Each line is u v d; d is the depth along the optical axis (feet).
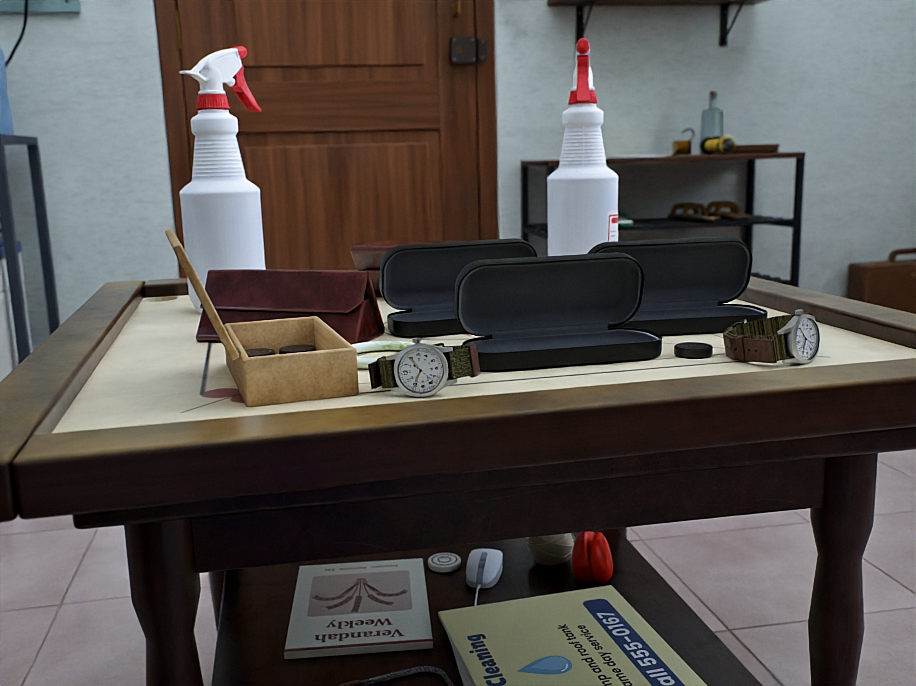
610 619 3.148
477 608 3.249
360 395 2.130
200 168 3.218
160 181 8.623
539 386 2.164
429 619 3.249
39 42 8.216
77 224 8.560
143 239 8.693
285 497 1.949
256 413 2.007
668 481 2.247
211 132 3.195
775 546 5.014
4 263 7.453
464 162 9.130
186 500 1.652
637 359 2.384
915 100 9.894
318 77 8.751
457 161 9.115
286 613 3.377
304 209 8.937
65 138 8.403
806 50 9.559
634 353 2.376
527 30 8.988
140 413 2.035
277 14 8.556
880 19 9.646
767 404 1.877
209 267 3.228
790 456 2.158
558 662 2.895
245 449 1.657
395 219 9.120
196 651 2.125
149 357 2.610
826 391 1.902
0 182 7.194
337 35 8.689
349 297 2.684
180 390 2.226
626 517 2.245
